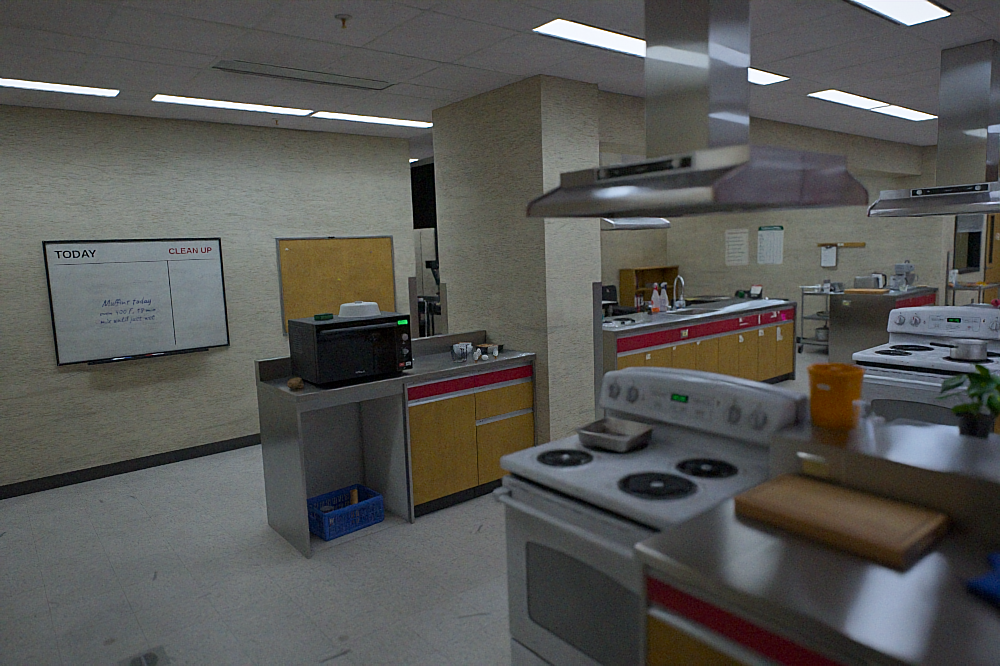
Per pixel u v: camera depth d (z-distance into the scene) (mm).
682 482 2040
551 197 2320
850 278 9403
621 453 2302
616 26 3326
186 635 2895
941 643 1189
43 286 4710
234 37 3283
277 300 5783
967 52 3879
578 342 4594
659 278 11711
